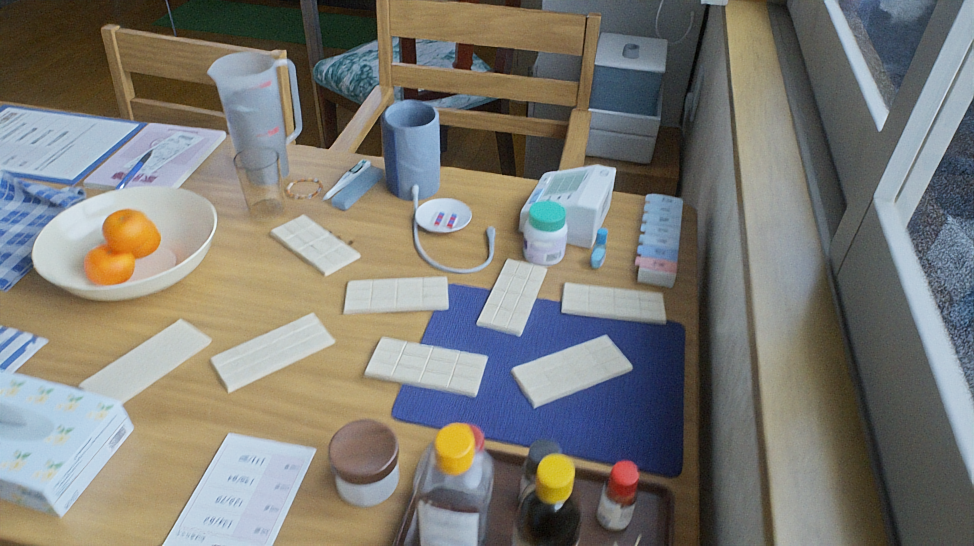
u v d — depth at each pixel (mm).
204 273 1009
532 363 879
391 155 1118
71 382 847
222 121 1481
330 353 896
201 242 1017
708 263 1096
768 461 552
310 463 769
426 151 1112
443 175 1230
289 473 754
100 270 935
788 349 647
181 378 857
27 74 3058
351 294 973
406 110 1162
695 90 1692
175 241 1038
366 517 721
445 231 1077
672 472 770
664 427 817
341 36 3478
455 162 2602
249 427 804
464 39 1543
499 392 850
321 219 1118
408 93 1878
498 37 1527
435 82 1609
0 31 3411
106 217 948
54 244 970
